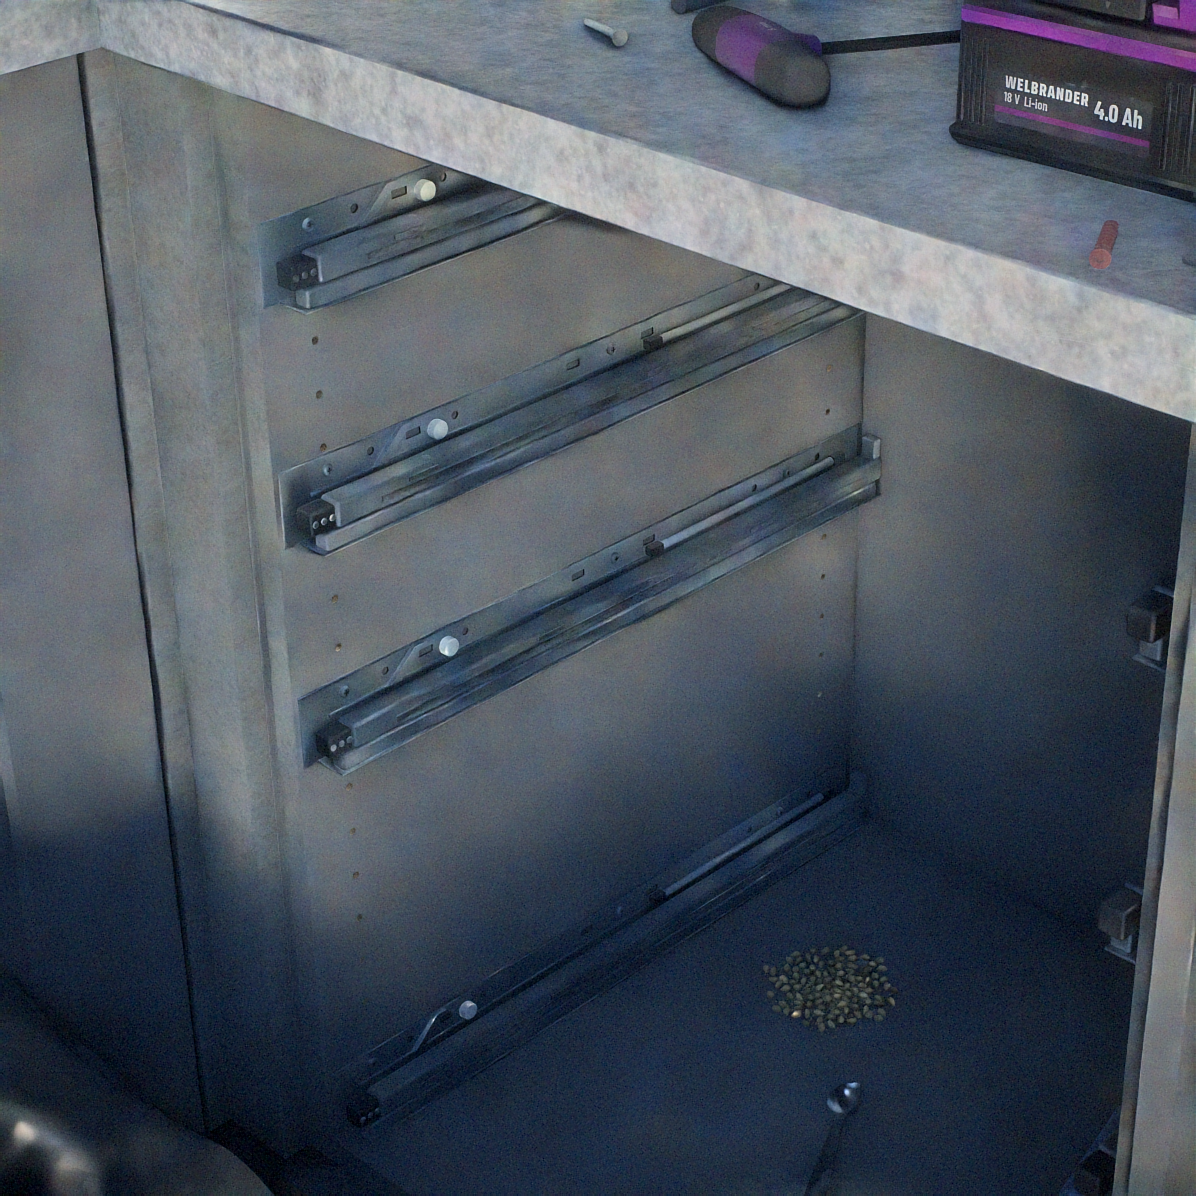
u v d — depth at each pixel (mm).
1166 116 974
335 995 1600
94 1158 1222
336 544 1434
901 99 1096
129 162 1361
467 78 1131
